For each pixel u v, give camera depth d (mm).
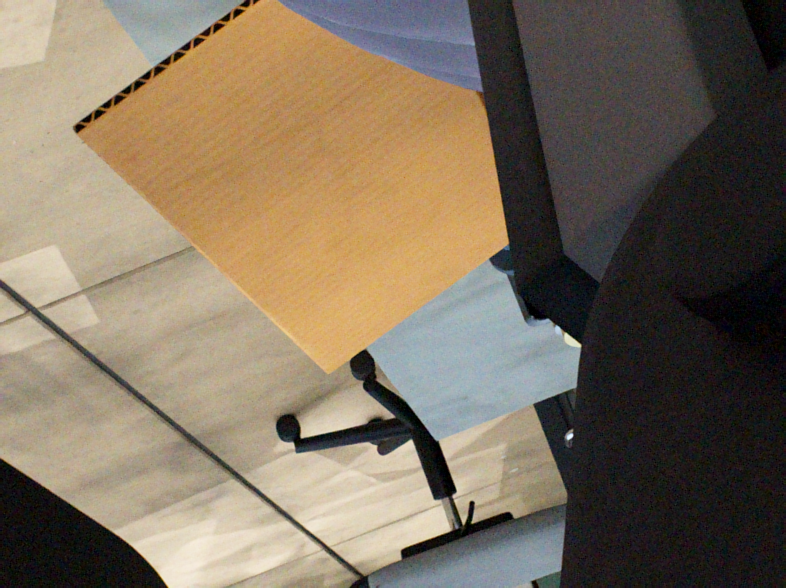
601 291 50
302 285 825
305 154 736
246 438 4720
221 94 668
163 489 4857
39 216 3338
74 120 3087
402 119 758
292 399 4580
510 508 6149
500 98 63
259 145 711
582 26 61
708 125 51
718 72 56
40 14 2787
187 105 662
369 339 913
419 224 844
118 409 4269
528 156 59
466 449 5413
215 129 684
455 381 1624
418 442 4632
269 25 651
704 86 54
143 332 3934
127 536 5103
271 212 757
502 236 906
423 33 282
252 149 710
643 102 56
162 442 4550
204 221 733
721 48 58
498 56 64
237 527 5357
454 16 278
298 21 659
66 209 3348
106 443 4433
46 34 2839
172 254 3666
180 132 673
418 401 1639
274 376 4405
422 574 4345
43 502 105
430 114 768
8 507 103
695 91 55
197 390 4324
